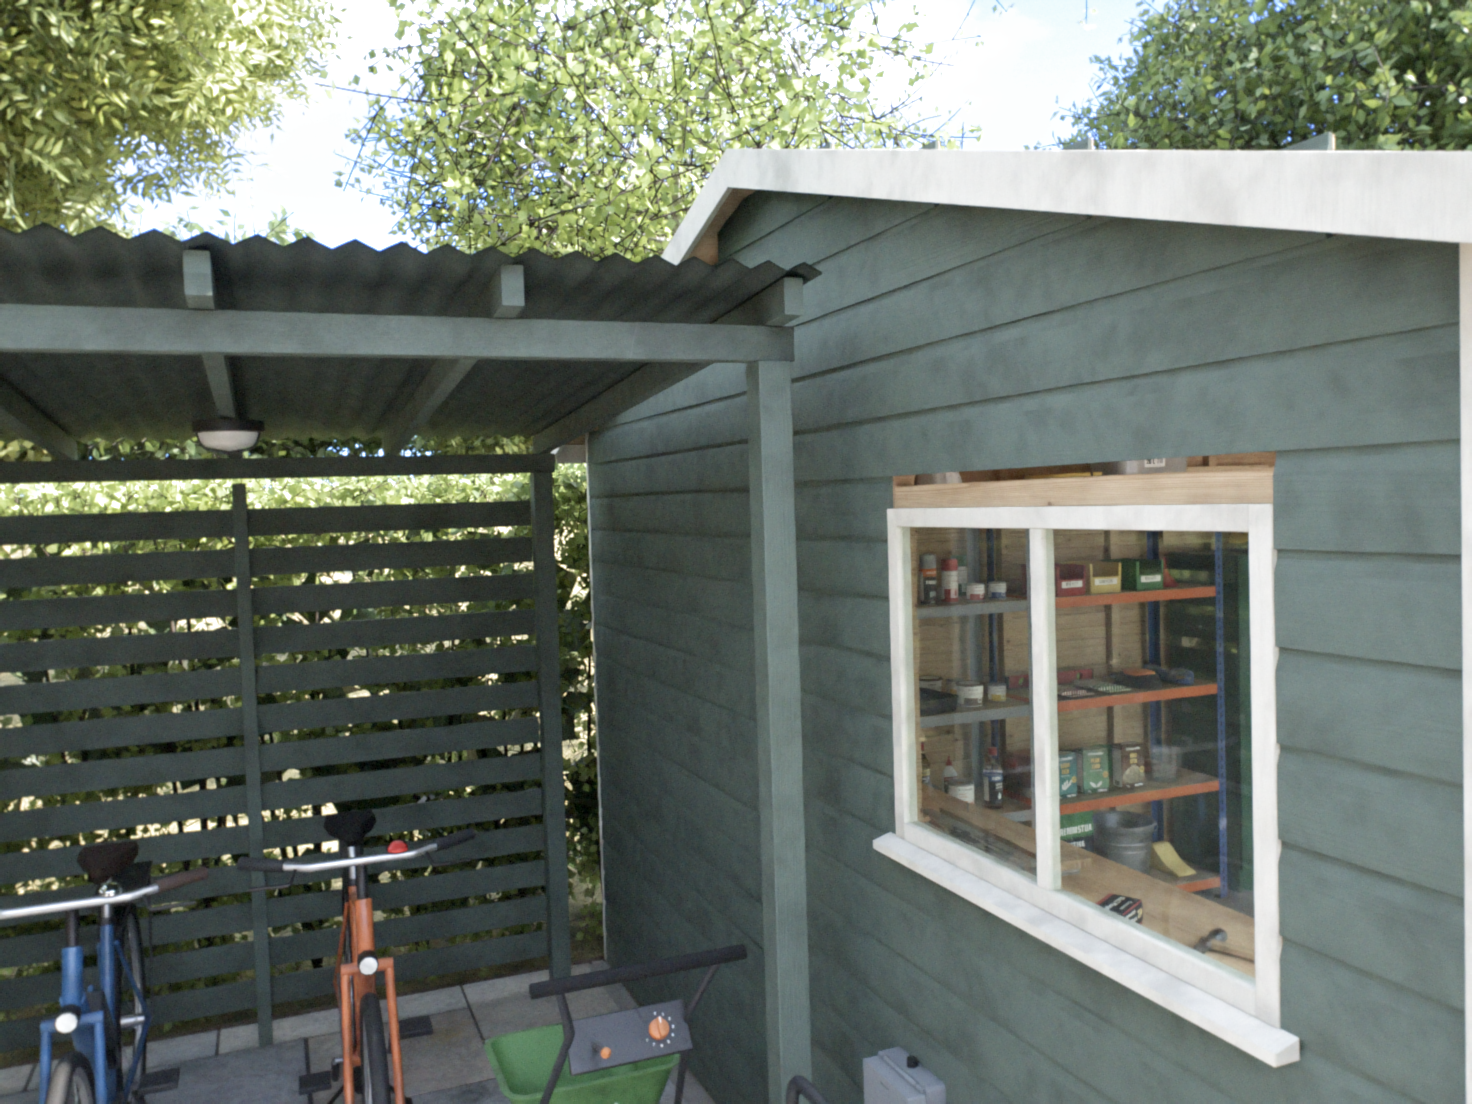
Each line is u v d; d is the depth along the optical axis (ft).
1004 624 16.744
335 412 11.598
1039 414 6.062
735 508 10.048
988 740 16.865
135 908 11.597
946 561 15.117
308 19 39.335
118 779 12.463
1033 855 8.971
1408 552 4.135
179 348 6.230
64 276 6.430
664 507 11.838
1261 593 4.740
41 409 10.487
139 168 36.630
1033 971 6.328
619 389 10.644
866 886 8.110
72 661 12.275
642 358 7.199
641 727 12.925
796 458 8.852
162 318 6.196
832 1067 8.758
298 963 14.503
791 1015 7.640
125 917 10.458
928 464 7.097
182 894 12.724
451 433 13.463
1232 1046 5.013
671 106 25.726
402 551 13.507
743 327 7.443
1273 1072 4.810
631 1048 7.396
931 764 16.515
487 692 13.914
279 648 13.034
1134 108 51.714
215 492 13.784
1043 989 6.275
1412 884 4.200
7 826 12.089
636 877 13.394
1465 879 3.977
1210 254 4.930
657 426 11.931
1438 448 4.033
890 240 7.413
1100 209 5.075
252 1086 12.039
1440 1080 4.111
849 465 8.055
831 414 8.275
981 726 16.534
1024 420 6.184
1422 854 4.137
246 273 6.541
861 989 8.258
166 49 32.168
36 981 12.221
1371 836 4.327
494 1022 13.356
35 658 12.147
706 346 7.352
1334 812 4.474
